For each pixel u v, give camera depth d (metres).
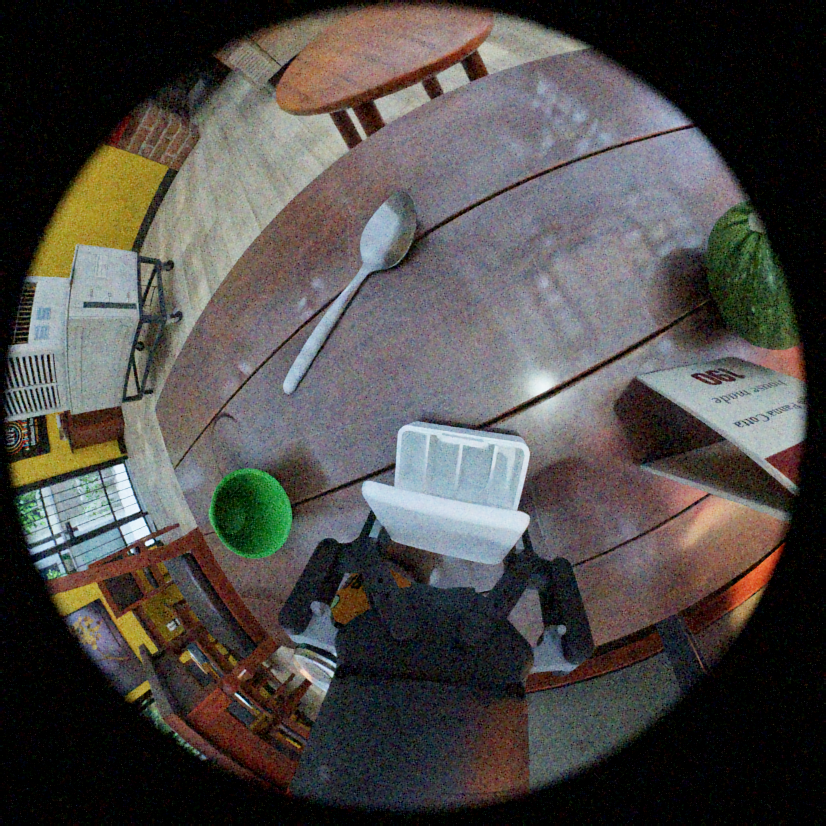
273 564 0.282
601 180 0.108
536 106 0.106
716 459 0.079
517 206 0.136
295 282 0.204
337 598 0.158
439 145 0.142
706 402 0.070
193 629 0.576
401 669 0.068
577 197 0.119
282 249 0.205
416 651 0.075
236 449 0.266
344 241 0.182
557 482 0.155
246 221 0.798
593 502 0.146
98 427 1.576
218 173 0.860
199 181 0.938
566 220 0.126
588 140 0.101
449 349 0.168
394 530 0.148
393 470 0.196
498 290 0.151
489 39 0.329
